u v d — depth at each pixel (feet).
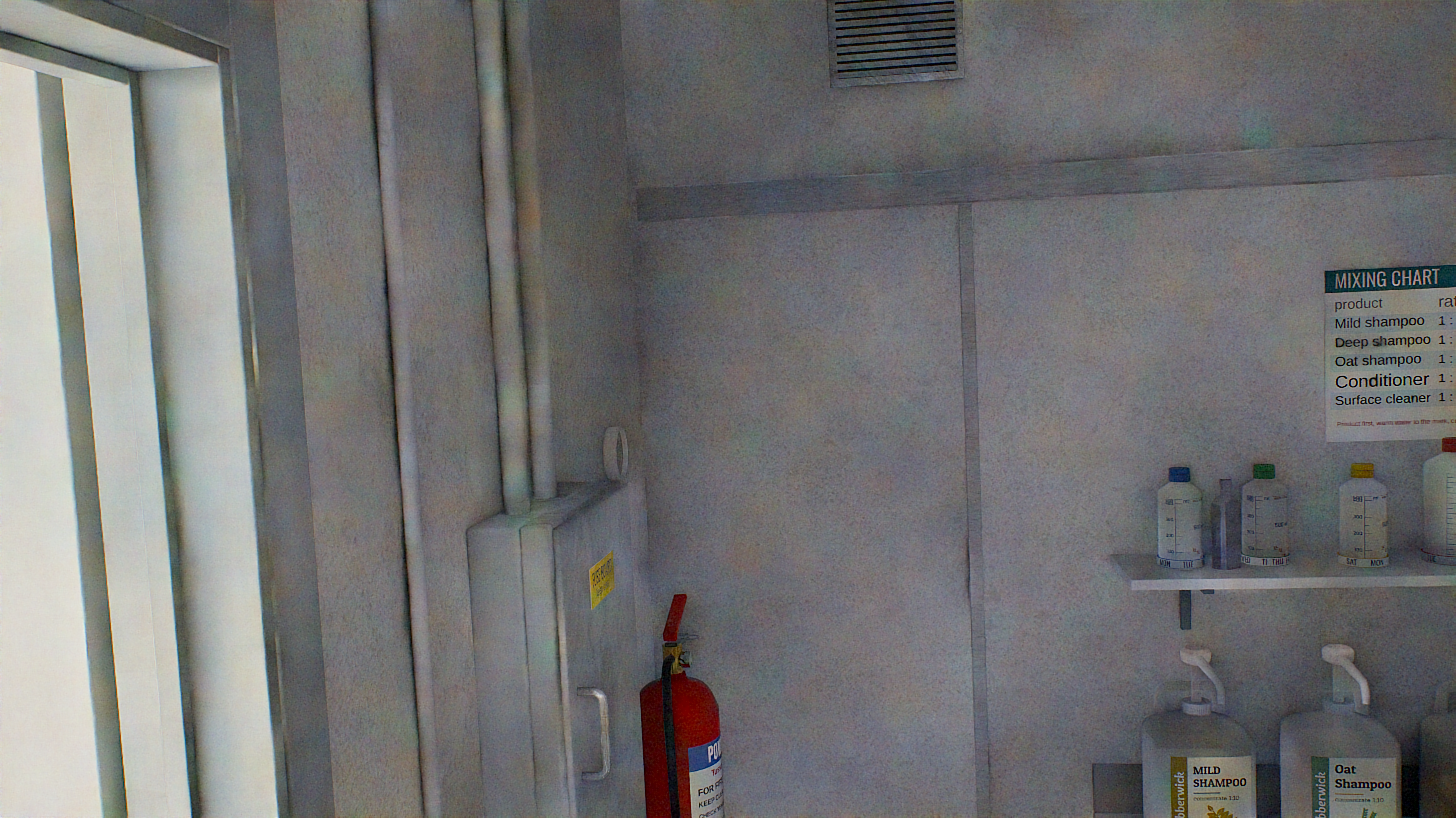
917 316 7.282
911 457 7.359
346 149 3.629
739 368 7.459
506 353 4.683
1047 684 7.363
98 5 2.495
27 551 3.100
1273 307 6.996
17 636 3.125
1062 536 7.275
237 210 2.993
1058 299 7.159
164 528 3.019
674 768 6.394
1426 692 7.061
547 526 4.449
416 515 3.884
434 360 4.254
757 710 7.630
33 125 2.996
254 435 3.035
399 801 3.839
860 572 7.464
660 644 7.682
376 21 3.753
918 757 7.513
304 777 3.203
